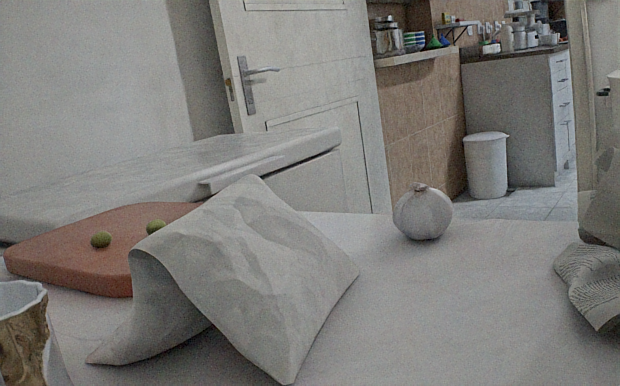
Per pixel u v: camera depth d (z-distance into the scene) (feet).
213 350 1.058
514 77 11.369
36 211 3.041
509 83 11.467
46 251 1.749
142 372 1.017
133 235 1.771
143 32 5.282
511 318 0.992
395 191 9.595
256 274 0.956
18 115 4.311
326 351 0.986
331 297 1.120
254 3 5.882
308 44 6.736
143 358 1.042
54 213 2.892
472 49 12.404
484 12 13.282
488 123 11.986
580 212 1.217
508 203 10.903
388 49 8.752
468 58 12.227
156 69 5.417
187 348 1.084
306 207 4.425
